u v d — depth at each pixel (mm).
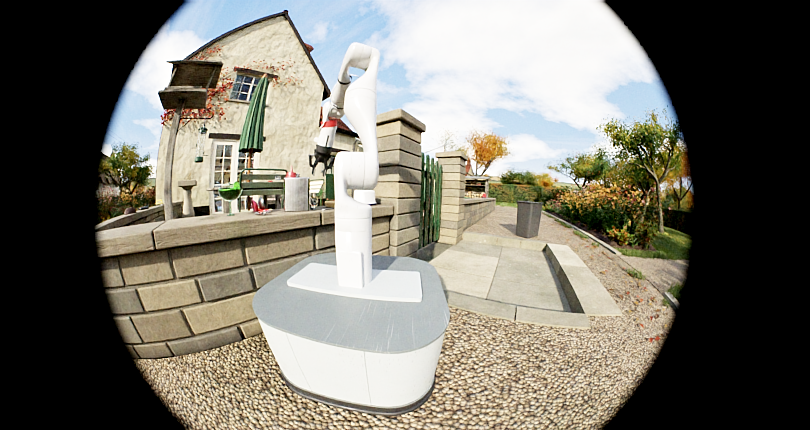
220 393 164
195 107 653
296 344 261
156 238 203
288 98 4198
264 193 1299
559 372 274
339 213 416
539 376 302
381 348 248
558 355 350
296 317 299
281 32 3111
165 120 1391
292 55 3791
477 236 2364
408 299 394
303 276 463
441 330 291
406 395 275
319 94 5012
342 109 693
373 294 405
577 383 183
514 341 508
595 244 1535
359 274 426
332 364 260
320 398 287
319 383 277
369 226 444
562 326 485
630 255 839
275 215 571
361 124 427
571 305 691
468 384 364
